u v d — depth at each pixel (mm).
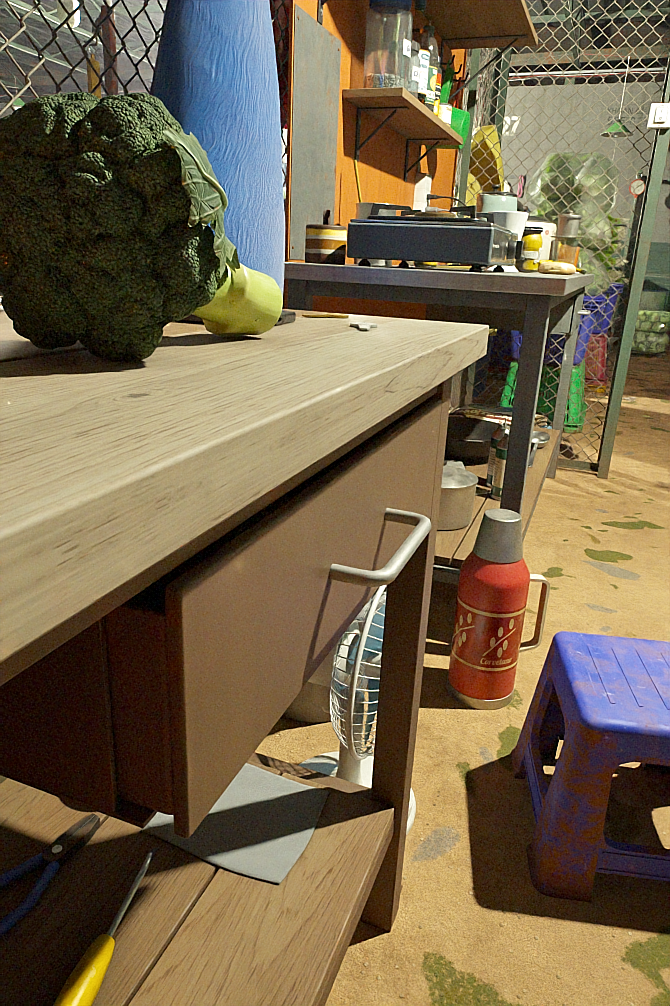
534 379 1267
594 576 1899
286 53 1486
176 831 294
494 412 2534
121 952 618
